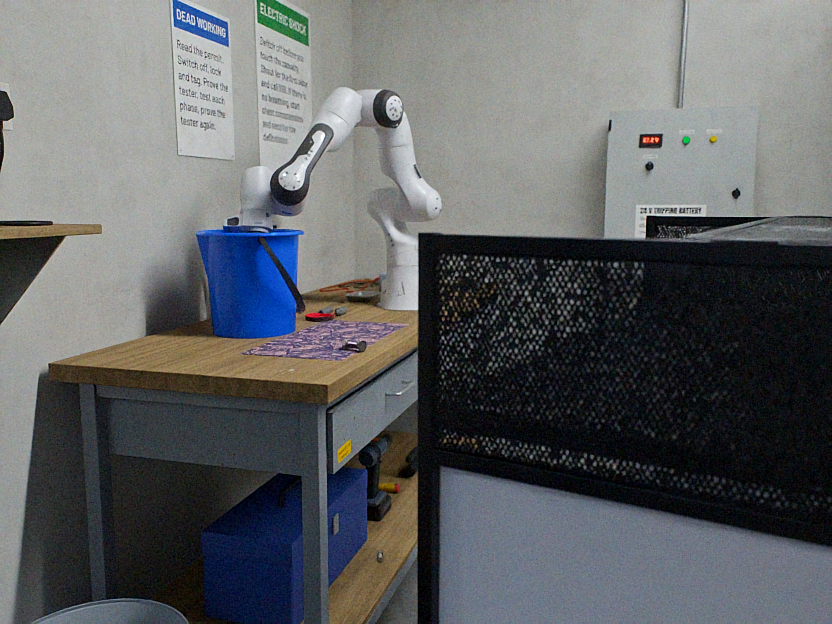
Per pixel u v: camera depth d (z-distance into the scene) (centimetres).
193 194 211.1
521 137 304.3
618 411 73.0
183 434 160.3
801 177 276.7
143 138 189.1
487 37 302.6
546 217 305.8
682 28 278.0
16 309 153.0
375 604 187.2
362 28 317.4
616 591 77.6
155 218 195.0
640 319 70.7
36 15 155.1
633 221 274.3
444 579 88.6
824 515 64.9
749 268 65.5
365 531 219.2
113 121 178.3
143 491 195.4
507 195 309.3
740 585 71.2
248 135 239.0
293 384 142.4
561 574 80.5
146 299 192.9
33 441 158.9
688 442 72.0
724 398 67.8
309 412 146.8
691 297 68.2
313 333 193.3
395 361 194.3
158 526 202.4
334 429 152.1
